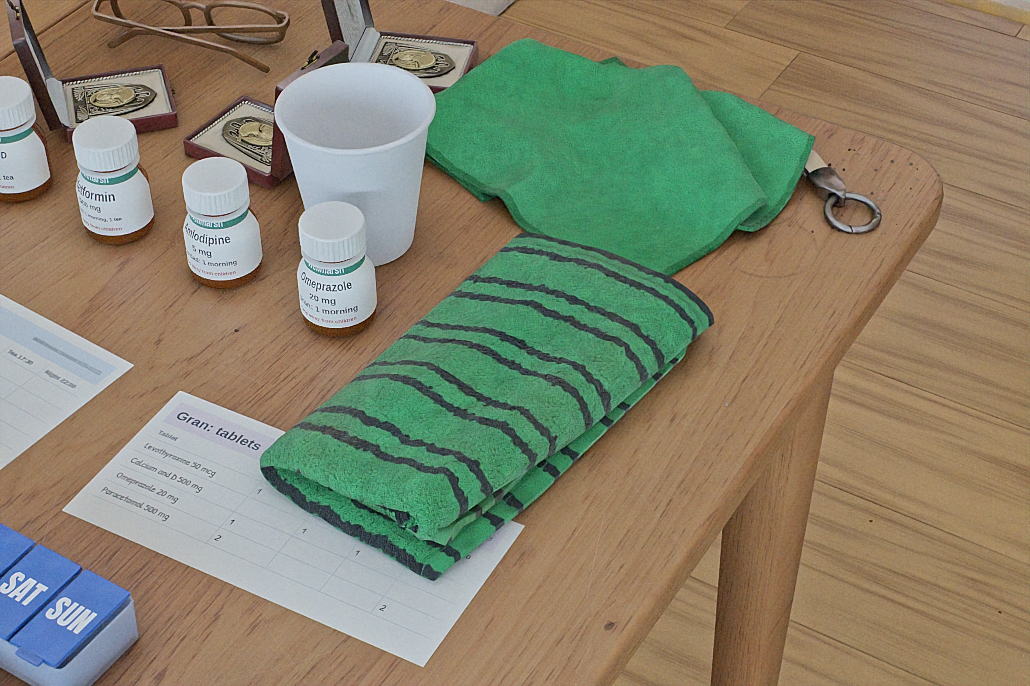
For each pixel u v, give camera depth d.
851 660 1.796
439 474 0.879
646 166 1.113
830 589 1.864
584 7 2.712
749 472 0.946
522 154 1.122
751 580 1.336
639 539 0.906
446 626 0.864
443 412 0.923
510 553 0.899
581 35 2.654
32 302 1.043
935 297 2.209
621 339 0.968
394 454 0.901
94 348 1.013
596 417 0.944
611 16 2.692
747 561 1.325
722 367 1.000
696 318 0.996
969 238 2.295
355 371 0.999
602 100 1.177
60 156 1.150
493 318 0.986
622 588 0.882
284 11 1.279
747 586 1.342
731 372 0.997
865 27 2.667
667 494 0.929
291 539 0.906
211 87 1.208
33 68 1.117
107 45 1.234
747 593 1.347
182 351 1.012
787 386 0.989
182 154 1.151
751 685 1.411
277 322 1.030
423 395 0.929
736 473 0.940
